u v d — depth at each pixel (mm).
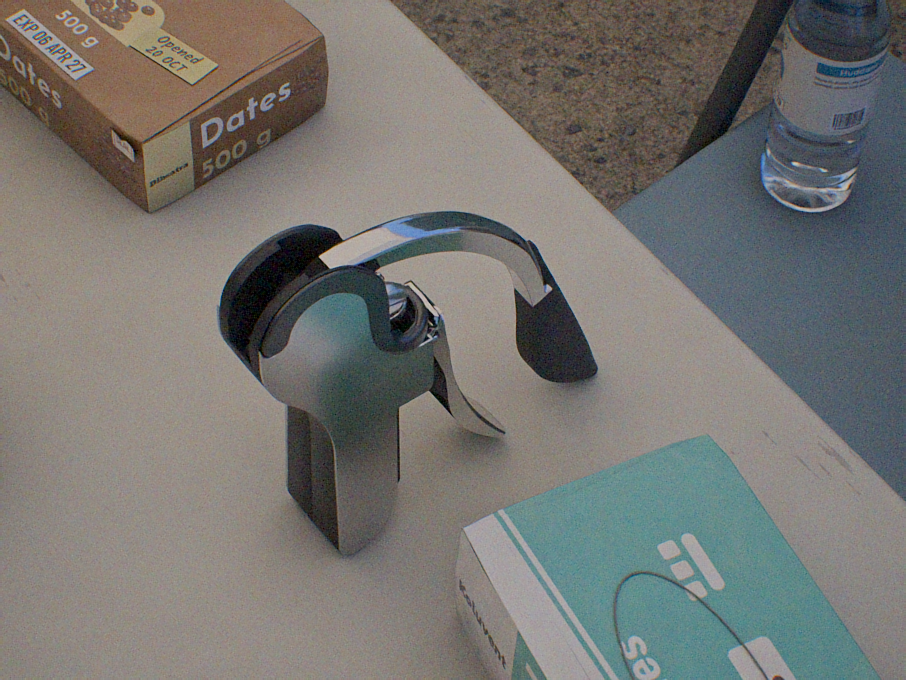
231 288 779
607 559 828
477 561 828
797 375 1326
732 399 958
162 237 1009
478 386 958
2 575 887
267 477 924
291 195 1029
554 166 1047
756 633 808
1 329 971
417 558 899
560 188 1037
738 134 1458
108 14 1037
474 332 978
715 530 837
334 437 836
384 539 905
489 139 1057
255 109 1024
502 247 843
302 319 776
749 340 1343
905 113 1477
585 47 2197
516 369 965
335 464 849
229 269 998
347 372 814
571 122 2127
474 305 988
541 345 910
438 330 843
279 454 931
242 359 793
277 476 924
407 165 1044
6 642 867
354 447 849
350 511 876
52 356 962
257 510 912
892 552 908
